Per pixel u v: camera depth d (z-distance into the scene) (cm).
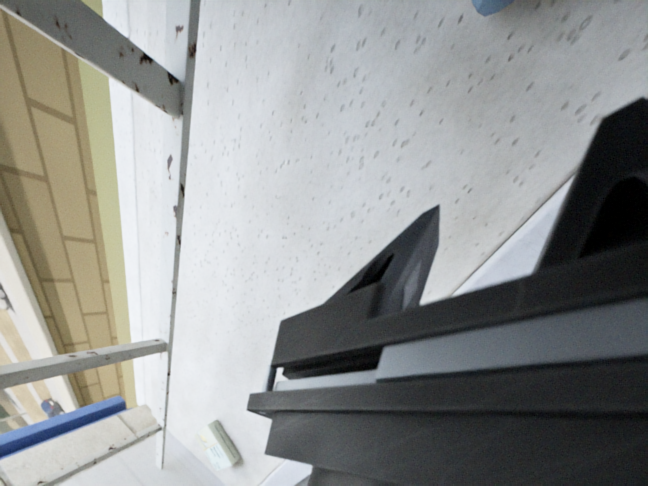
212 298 27.4
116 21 20.1
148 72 10.7
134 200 28.7
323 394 5.9
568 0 9.1
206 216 22.7
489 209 12.6
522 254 10.5
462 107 11.6
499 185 12.1
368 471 5.3
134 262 34.6
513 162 11.5
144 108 22.4
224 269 24.5
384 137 13.6
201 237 24.2
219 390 35.6
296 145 16.1
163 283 19.8
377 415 5.2
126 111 23.6
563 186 10.7
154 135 21.9
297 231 18.7
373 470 5.3
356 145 14.4
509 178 11.8
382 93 12.8
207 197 21.7
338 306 5.7
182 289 29.7
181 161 13.7
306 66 14.0
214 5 15.1
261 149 17.4
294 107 15.2
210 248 24.2
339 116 14.2
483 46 10.5
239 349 28.9
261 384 29.6
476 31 10.5
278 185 17.9
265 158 17.5
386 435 5.1
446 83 11.5
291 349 6.8
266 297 23.2
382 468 5.1
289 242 19.4
